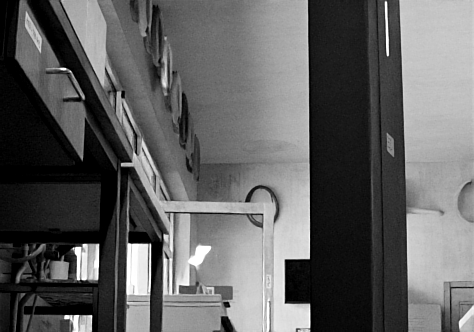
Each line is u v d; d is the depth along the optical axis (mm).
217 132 11449
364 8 2067
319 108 2054
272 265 9148
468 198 12303
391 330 2021
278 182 12440
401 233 2146
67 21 2101
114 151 2818
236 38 9078
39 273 4308
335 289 1968
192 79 9987
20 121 2052
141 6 7443
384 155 2072
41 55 1951
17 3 1789
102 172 2855
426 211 12231
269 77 9928
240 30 8919
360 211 1984
